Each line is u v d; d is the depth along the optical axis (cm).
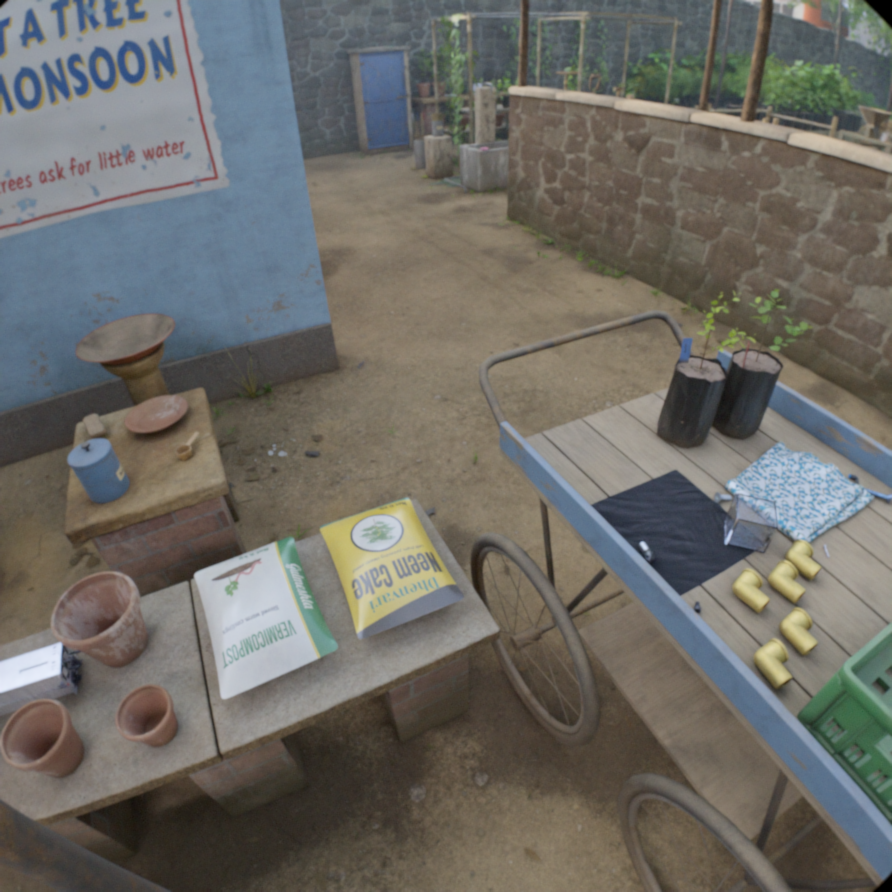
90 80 187.1
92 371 253.5
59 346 239.7
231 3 193.1
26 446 256.2
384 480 237.6
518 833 130.2
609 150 378.8
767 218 285.6
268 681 116.2
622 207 386.9
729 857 120.7
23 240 208.3
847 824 62.2
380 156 828.7
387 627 120.1
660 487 118.6
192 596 136.8
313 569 140.1
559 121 414.7
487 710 156.6
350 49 776.6
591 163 398.5
